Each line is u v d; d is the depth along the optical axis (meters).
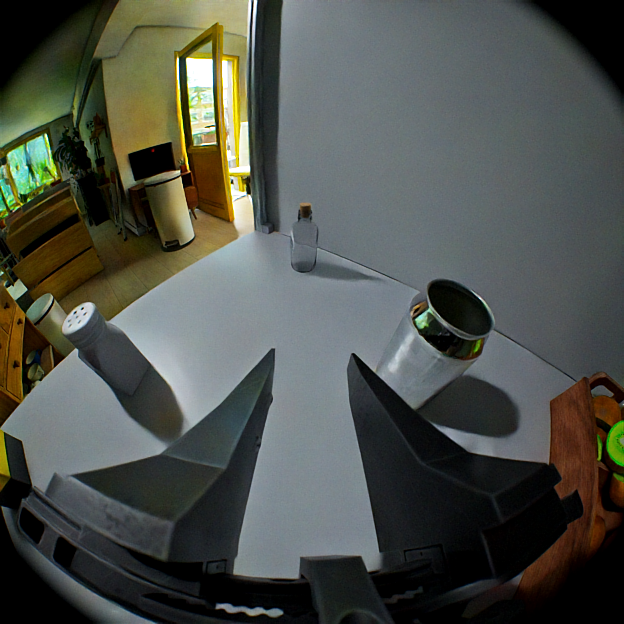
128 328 0.232
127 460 0.127
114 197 1.748
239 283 0.303
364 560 0.093
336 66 0.171
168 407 0.172
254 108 0.250
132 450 0.135
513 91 0.089
